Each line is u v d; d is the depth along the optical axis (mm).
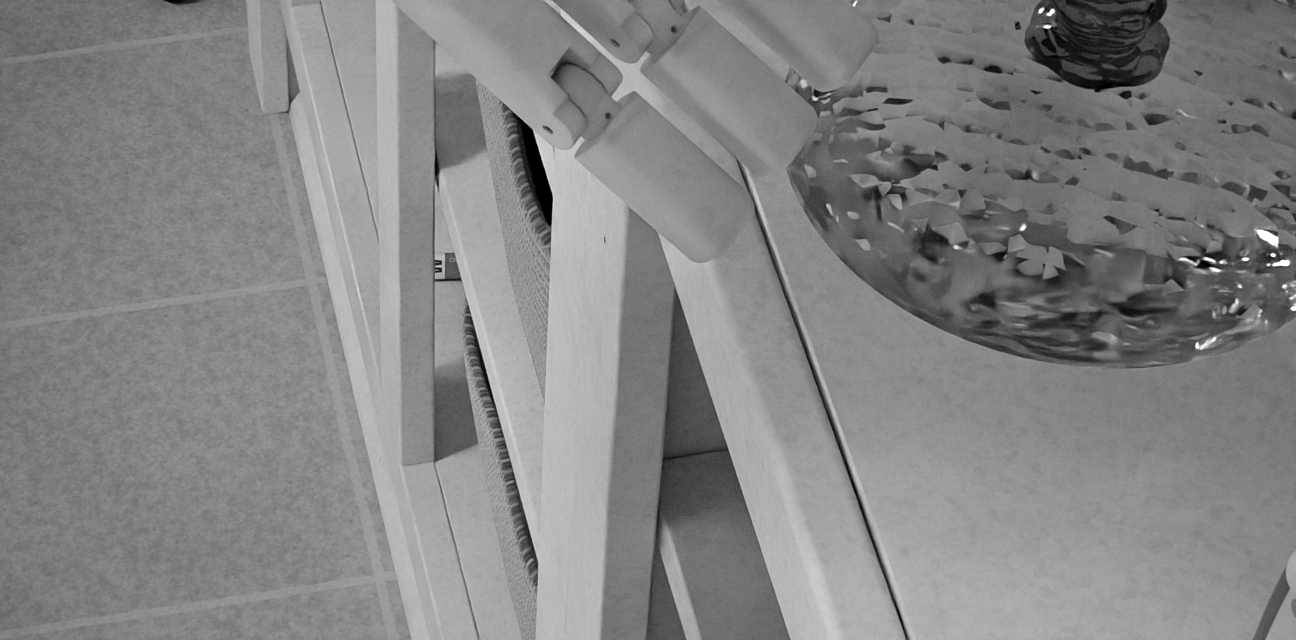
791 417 772
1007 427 773
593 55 536
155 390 1902
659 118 541
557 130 536
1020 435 771
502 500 1486
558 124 535
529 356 1465
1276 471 767
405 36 1470
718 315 797
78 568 1812
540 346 1352
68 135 2039
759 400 775
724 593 1095
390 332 1650
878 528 750
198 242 1983
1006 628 733
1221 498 761
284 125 2053
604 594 1136
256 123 2054
